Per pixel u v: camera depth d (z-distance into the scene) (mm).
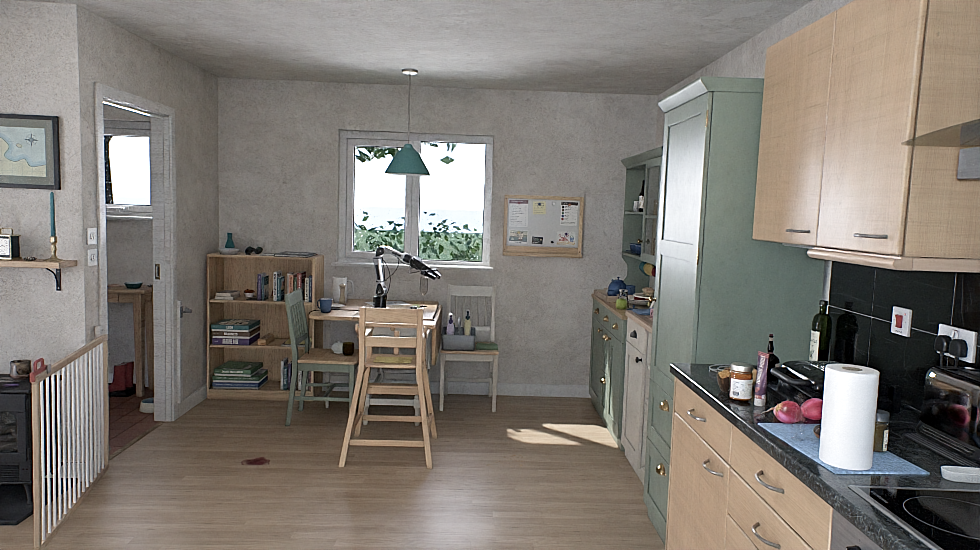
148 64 4285
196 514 3385
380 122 5475
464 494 3711
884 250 1870
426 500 3620
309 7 3385
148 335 5477
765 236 2619
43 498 2960
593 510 3572
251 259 5517
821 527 1623
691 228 2904
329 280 5582
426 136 5578
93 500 3512
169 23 3818
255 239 5536
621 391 4427
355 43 4100
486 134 5506
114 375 5369
